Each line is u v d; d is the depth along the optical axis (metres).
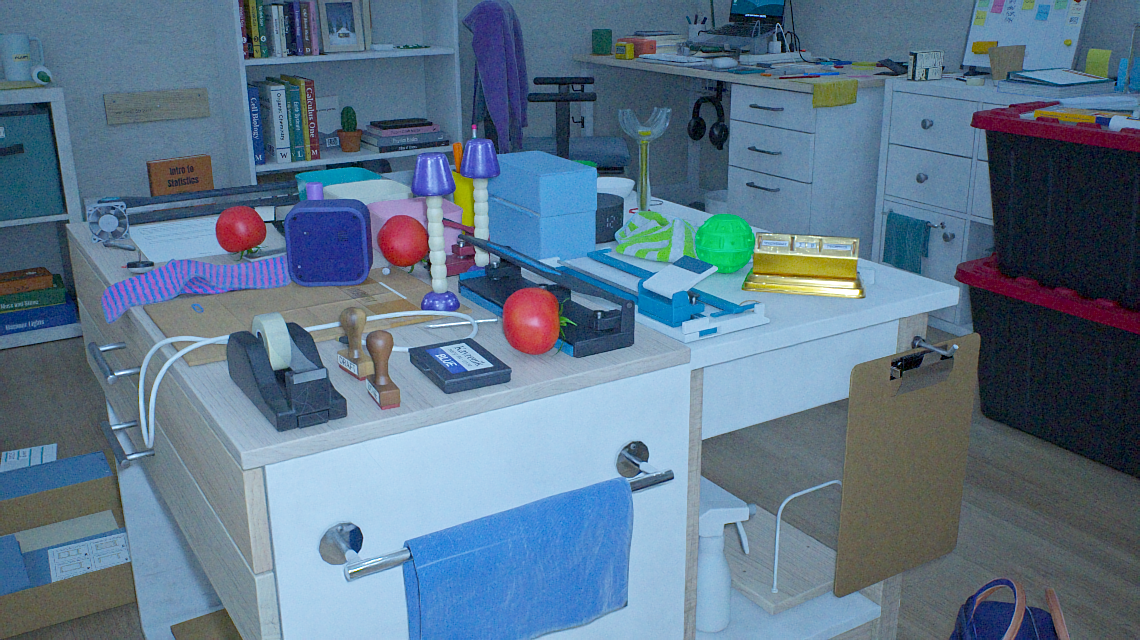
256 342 0.934
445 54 4.028
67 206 3.311
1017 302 2.568
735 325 1.164
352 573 0.863
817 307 1.245
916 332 1.340
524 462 0.994
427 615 0.894
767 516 1.649
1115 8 3.202
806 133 3.448
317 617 0.922
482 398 0.951
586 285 1.053
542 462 1.005
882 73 3.635
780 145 3.559
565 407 1.002
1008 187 2.552
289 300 1.208
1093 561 2.111
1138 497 2.356
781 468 2.506
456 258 1.324
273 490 0.869
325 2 3.801
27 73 3.417
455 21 3.930
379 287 1.252
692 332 1.133
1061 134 2.361
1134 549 2.152
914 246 3.394
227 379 0.995
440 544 0.896
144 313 1.184
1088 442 2.516
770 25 4.139
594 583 0.981
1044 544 2.174
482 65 3.774
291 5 3.682
